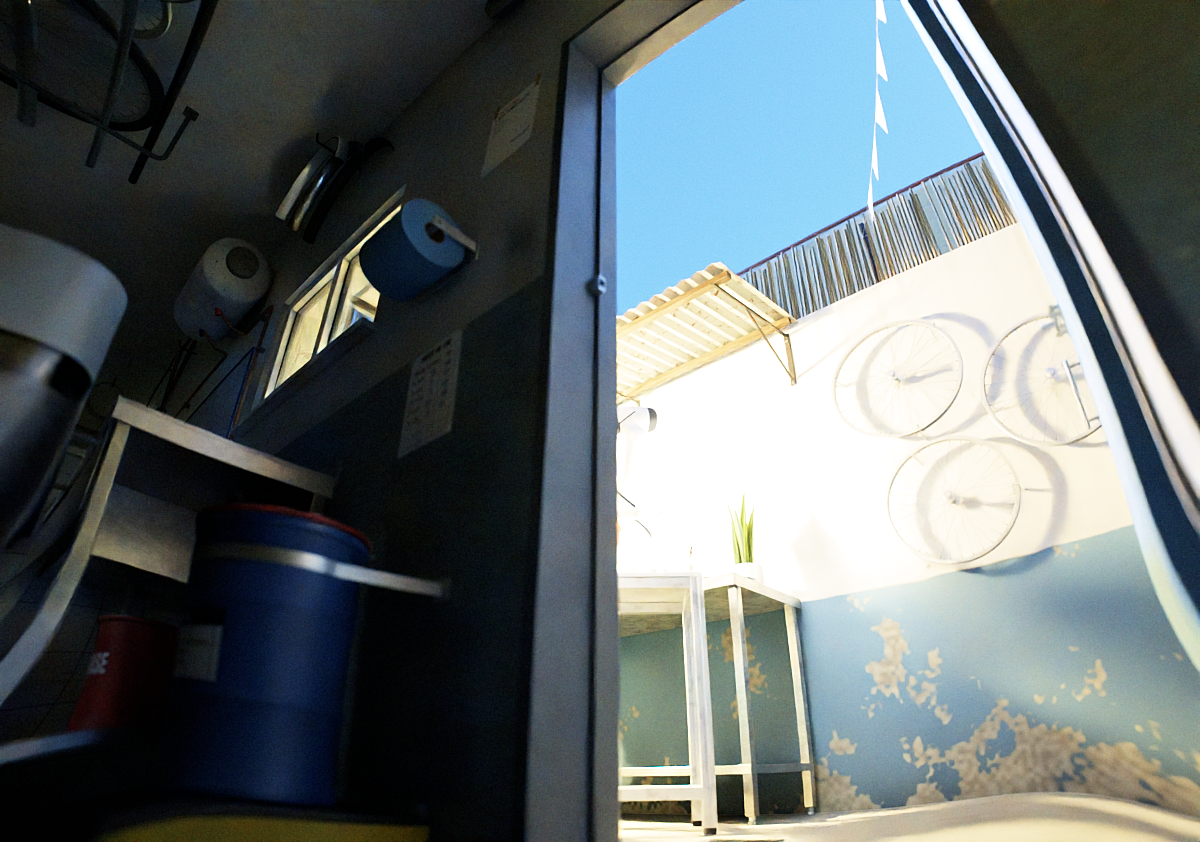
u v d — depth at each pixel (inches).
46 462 36.64
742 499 115.07
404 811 42.14
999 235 107.01
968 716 84.81
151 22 84.41
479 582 45.60
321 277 104.89
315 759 37.92
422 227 61.63
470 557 47.39
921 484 102.04
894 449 107.16
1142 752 69.87
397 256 61.34
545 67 72.59
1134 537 77.69
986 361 98.82
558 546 43.87
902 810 79.59
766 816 94.68
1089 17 29.49
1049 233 34.56
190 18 90.09
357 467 65.97
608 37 70.12
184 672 36.59
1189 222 23.38
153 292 145.94
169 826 27.64
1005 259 104.90
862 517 106.61
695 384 142.70
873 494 106.78
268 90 101.09
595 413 51.75
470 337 59.84
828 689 99.98
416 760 43.19
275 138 110.75
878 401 112.21
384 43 95.93
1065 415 90.17
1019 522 89.97
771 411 126.49
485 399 54.09
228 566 39.46
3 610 70.67
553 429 47.33
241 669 36.70
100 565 67.00
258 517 41.01
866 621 100.00
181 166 113.37
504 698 39.74
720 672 113.46
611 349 56.96
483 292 61.43
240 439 100.23
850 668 98.95
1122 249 24.44
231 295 114.85
